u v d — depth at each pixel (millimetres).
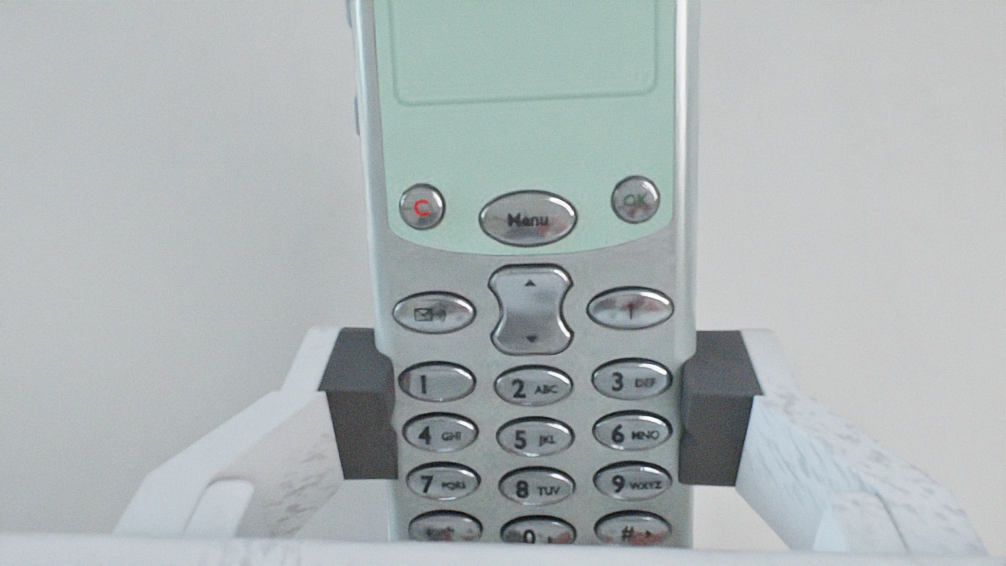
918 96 319
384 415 103
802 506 94
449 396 106
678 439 106
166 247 289
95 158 306
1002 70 325
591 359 105
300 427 98
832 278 283
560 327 103
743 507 248
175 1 342
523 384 105
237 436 93
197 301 279
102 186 300
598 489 108
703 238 290
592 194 100
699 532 244
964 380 266
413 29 98
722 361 103
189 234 291
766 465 98
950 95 320
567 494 108
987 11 340
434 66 98
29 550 70
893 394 264
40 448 256
